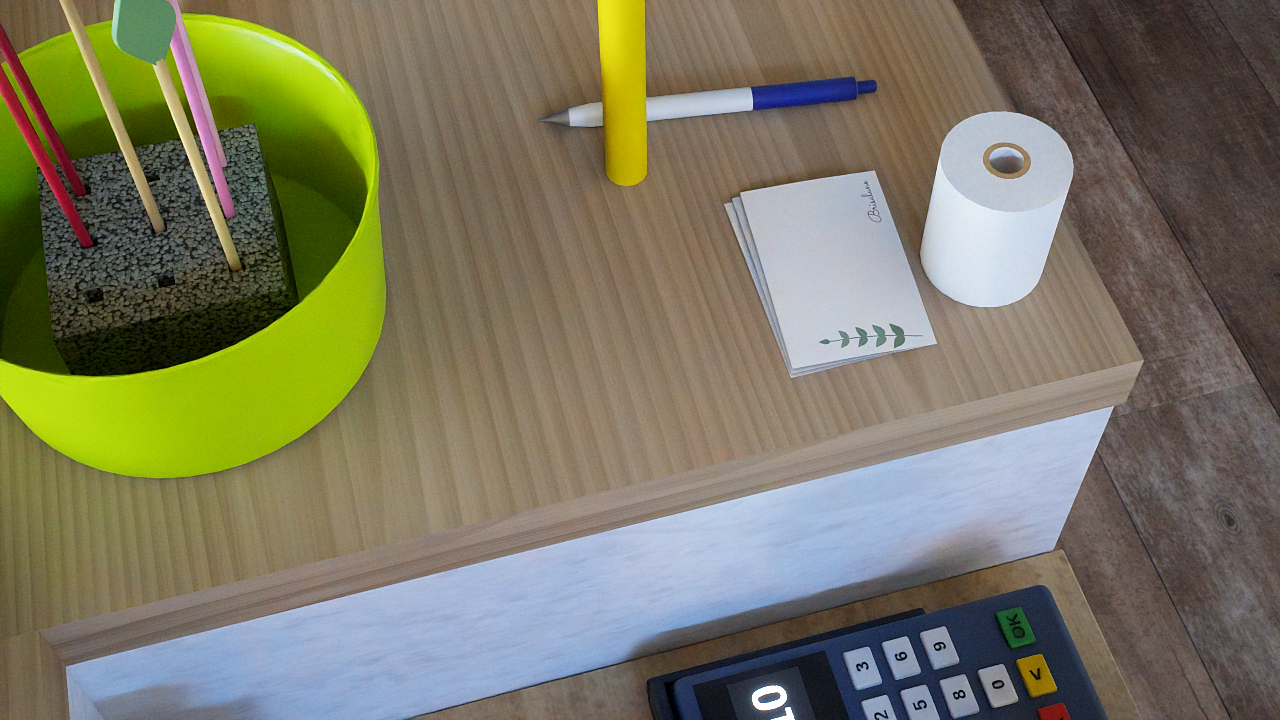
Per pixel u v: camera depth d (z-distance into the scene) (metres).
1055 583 0.726
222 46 0.611
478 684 0.686
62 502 0.581
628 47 0.595
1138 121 1.934
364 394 0.605
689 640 0.708
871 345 0.611
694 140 0.672
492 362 0.613
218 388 0.538
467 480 0.585
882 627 0.679
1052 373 0.608
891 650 0.670
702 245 0.642
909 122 0.676
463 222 0.649
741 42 0.702
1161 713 1.532
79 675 0.587
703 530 0.627
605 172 0.663
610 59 0.601
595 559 0.623
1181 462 1.679
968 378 0.607
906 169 0.663
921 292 0.629
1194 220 1.852
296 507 0.579
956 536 0.695
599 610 0.660
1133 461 1.680
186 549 0.571
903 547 0.690
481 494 0.582
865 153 0.667
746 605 0.695
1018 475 0.663
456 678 0.676
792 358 0.609
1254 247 1.830
